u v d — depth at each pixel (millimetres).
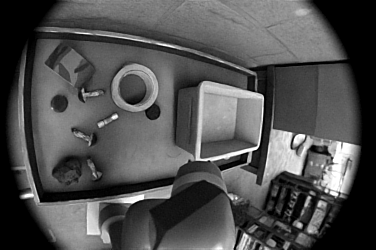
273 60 535
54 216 852
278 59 510
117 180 372
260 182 669
